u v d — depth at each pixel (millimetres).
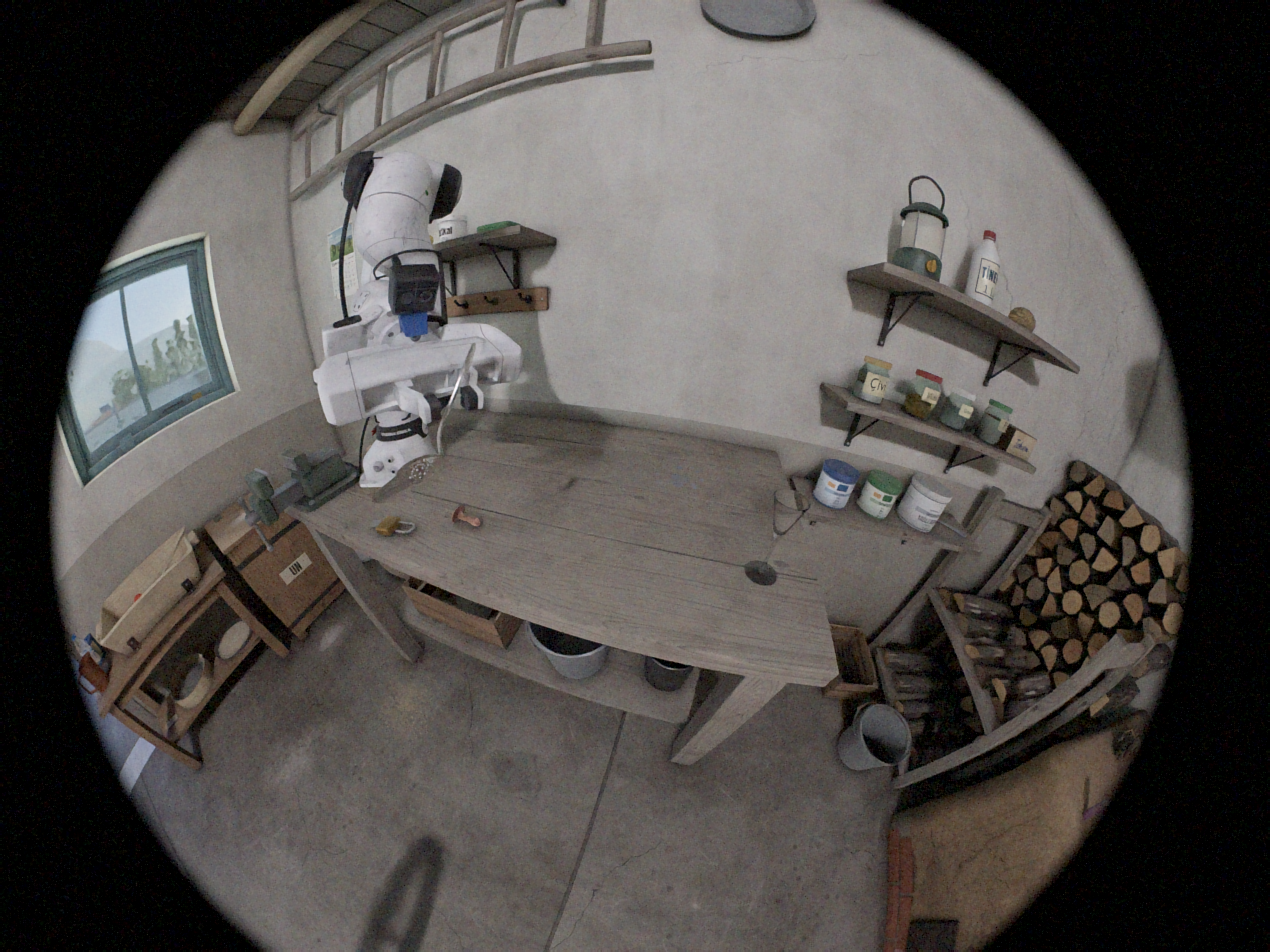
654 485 697
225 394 817
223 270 544
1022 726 329
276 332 931
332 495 599
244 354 809
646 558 509
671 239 649
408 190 257
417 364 229
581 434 918
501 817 688
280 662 923
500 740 898
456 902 442
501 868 558
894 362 643
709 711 589
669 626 404
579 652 994
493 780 782
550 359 929
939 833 372
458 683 1051
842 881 466
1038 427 519
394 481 210
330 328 207
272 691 805
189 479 670
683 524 586
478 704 995
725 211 573
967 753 462
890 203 421
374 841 522
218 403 749
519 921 431
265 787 497
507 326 895
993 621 670
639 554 517
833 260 562
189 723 428
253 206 511
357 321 222
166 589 445
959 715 776
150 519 489
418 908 392
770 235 577
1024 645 603
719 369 816
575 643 1021
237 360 784
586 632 415
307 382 1192
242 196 429
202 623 729
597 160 555
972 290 386
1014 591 697
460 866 538
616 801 765
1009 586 730
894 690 937
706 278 686
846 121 330
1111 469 383
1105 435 361
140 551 437
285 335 984
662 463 786
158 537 529
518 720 966
